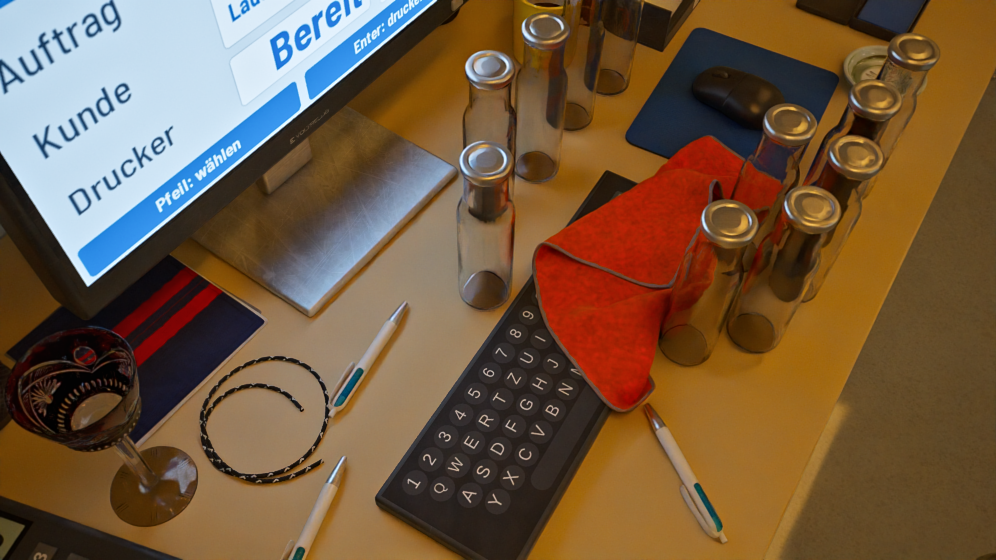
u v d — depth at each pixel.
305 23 0.775
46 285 0.723
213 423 0.801
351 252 0.900
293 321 0.865
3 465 0.775
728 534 0.752
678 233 0.880
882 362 1.713
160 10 0.637
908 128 1.034
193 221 0.783
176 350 0.840
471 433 0.780
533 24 0.833
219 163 0.772
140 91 0.659
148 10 0.629
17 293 0.877
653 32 1.087
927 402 1.665
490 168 0.728
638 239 0.886
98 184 0.670
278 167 0.927
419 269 0.904
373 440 0.794
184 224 0.775
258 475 0.769
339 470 0.766
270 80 0.774
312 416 0.807
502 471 0.761
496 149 0.741
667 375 0.839
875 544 1.508
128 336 0.847
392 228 0.919
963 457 1.603
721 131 1.020
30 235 0.645
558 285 0.871
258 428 0.799
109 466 0.776
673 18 1.134
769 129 0.761
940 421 1.643
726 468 0.786
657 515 0.760
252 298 0.879
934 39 1.126
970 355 1.726
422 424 0.804
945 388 1.683
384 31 0.880
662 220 0.895
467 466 0.762
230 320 0.860
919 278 1.830
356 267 0.891
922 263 1.852
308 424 0.802
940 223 1.915
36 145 0.607
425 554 0.737
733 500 0.769
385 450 0.789
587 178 0.980
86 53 0.604
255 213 0.926
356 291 0.887
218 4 0.680
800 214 0.707
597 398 0.803
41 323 0.854
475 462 0.765
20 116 0.586
